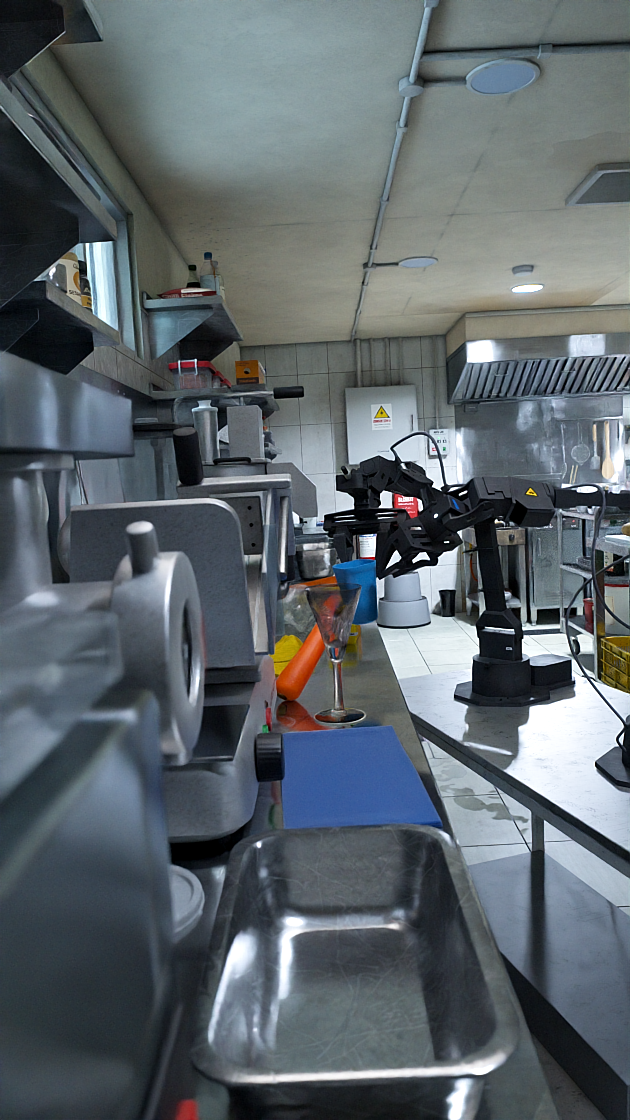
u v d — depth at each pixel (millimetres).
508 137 2593
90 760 186
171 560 445
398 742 976
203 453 2308
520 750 1423
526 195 3172
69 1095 150
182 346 3567
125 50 1936
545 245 3926
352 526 1399
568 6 1844
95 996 170
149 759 234
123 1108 190
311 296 4791
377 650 1512
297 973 537
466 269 4331
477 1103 387
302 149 2607
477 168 2856
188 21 1828
